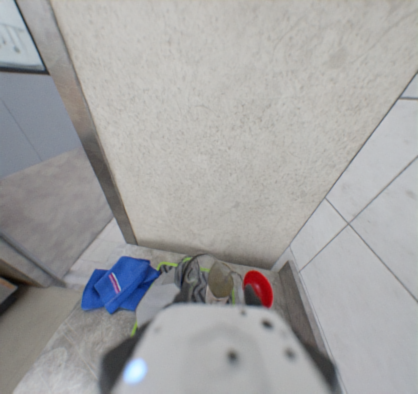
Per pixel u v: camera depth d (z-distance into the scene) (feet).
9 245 2.590
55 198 3.130
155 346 0.223
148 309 1.083
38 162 2.752
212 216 1.370
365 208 0.808
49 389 0.782
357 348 0.745
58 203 3.205
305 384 0.180
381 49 0.634
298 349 0.231
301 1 0.579
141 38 0.691
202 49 0.692
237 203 1.243
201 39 0.672
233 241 1.569
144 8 0.633
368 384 0.679
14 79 2.305
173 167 1.095
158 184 1.208
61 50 0.731
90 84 0.826
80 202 3.749
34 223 2.804
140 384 0.173
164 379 0.177
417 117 0.638
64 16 0.673
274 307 1.262
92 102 0.882
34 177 2.715
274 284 1.418
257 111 0.821
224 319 0.281
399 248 0.637
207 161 1.037
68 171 3.340
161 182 1.192
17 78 2.337
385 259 0.681
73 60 0.769
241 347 0.226
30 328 2.811
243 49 0.678
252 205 1.239
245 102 0.801
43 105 2.722
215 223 1.425
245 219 1.348
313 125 0.834
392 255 0.658
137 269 1.245
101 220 4.572
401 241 0.634
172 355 0.207
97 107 0.896
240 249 1.645
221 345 0.228
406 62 0.649
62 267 3.478
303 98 0.764
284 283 1.374
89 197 4.010
